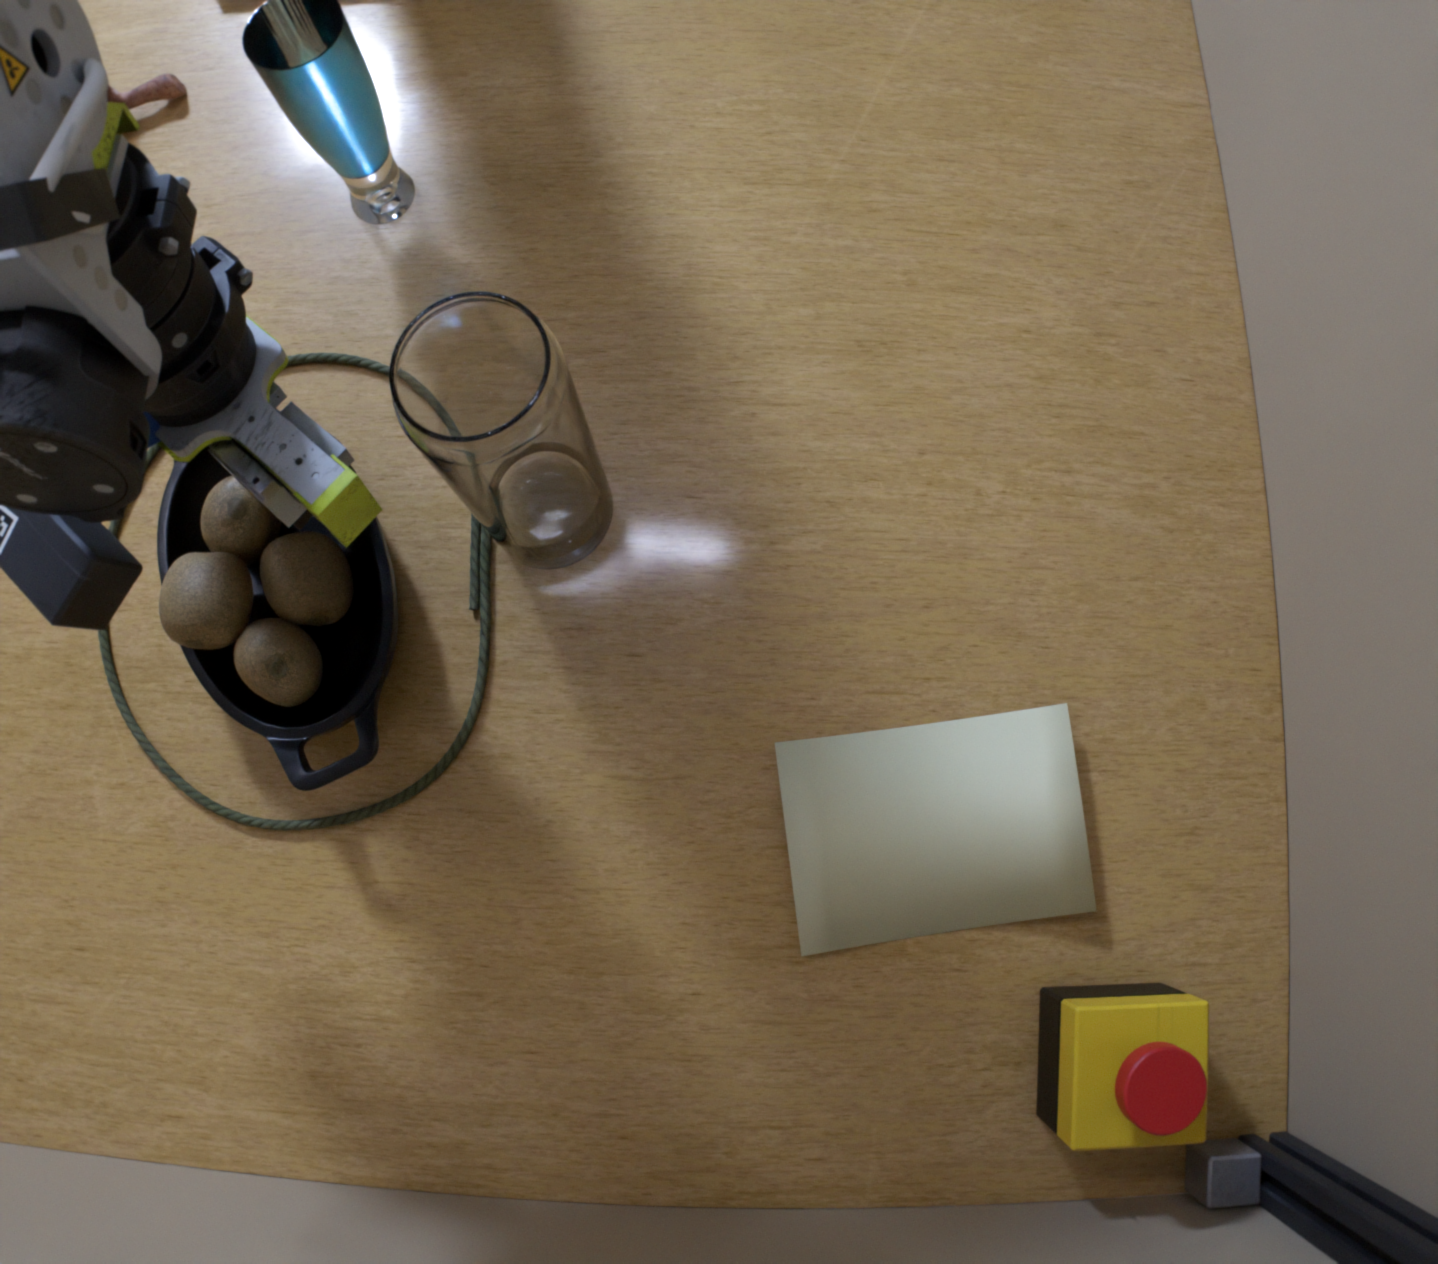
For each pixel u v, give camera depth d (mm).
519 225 527
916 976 465
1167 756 483
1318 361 450
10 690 482
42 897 464
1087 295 524
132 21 553
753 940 467
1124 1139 401
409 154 535
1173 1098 381
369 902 467
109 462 250
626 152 535
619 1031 459
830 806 474
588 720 483
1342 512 434
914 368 515
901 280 523
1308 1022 443
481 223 527
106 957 460
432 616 491
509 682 486
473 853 472
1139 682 489
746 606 493
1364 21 392
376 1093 452
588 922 468
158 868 468
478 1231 405
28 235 196
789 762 473
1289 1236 389
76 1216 374
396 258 523
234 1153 446
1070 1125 405
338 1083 453
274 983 460
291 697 441
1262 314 503
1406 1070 367
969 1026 461
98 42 551
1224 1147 438
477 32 550
